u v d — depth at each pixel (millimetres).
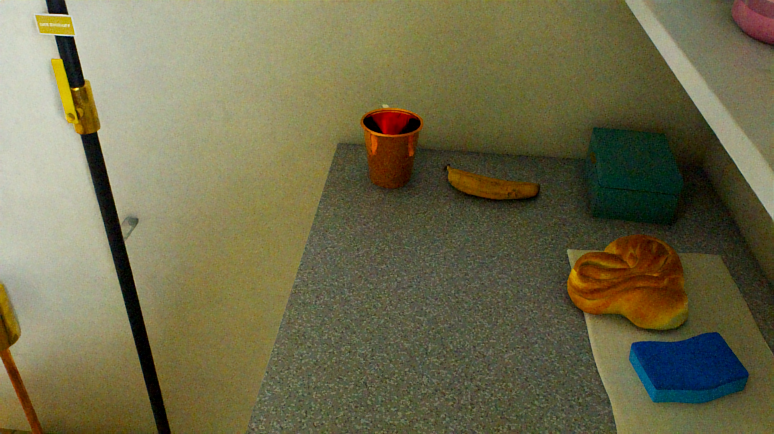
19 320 1503
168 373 1560
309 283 850
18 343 1548
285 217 1274
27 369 1598
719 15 663
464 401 701
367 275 866
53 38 1109
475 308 819
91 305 1456
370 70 1089
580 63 1051
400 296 834
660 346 731
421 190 1041
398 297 832
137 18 1076
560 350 765
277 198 1250
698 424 683
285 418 677
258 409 686
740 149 454
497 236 945
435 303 825
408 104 1117
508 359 752
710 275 883
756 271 895
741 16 621
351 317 800
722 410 699
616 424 681
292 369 731
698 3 694
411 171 1046
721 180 1052
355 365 738
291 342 764
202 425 1659
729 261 912
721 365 703
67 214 1318
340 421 676
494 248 921
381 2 1025
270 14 1052
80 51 1118
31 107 1188
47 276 1418
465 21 1030
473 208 1003
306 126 1158
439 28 1040
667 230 968
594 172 1013
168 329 1477
